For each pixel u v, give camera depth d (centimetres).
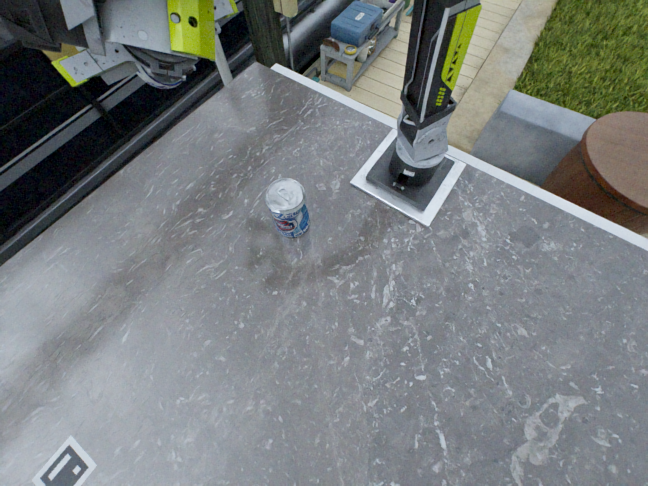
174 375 43.8
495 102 185.6
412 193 54.7
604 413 41.0
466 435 40.1
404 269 50.7
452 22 27.3
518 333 45.9
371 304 48.1
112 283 50.2
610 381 42.8
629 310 47.2
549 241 52.8
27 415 41.7
